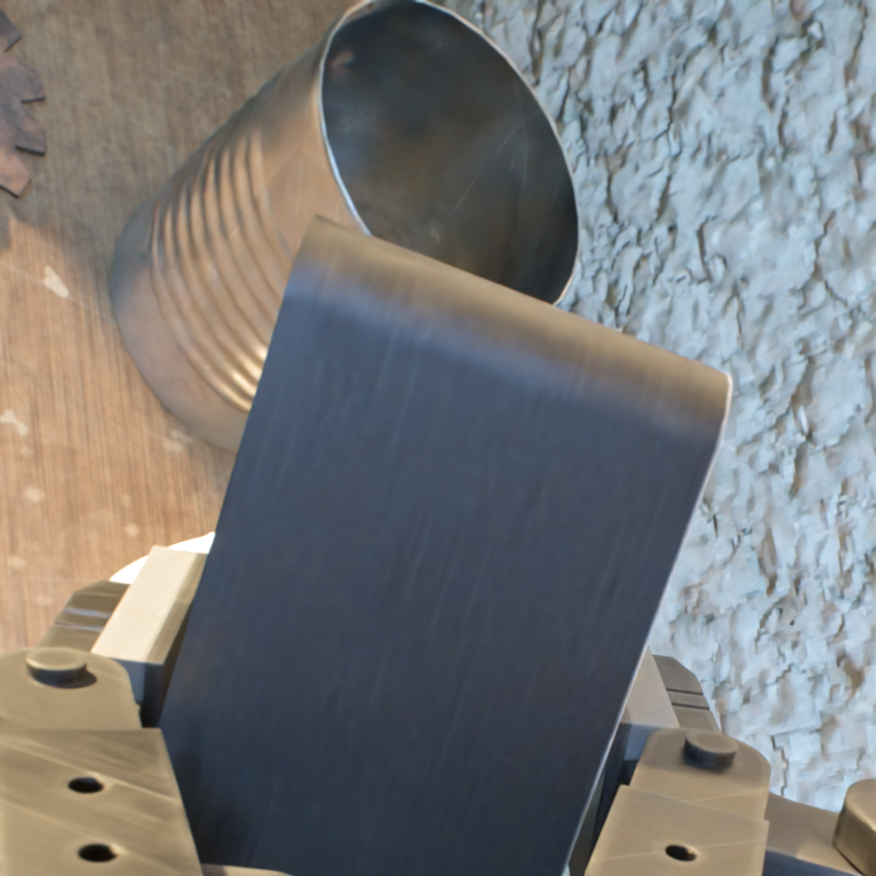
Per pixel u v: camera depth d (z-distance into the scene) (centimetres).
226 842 12.5
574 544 12.2
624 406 12.0
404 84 30.7
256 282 28.3
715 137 32.1
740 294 31.8
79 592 15.2
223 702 12.2
